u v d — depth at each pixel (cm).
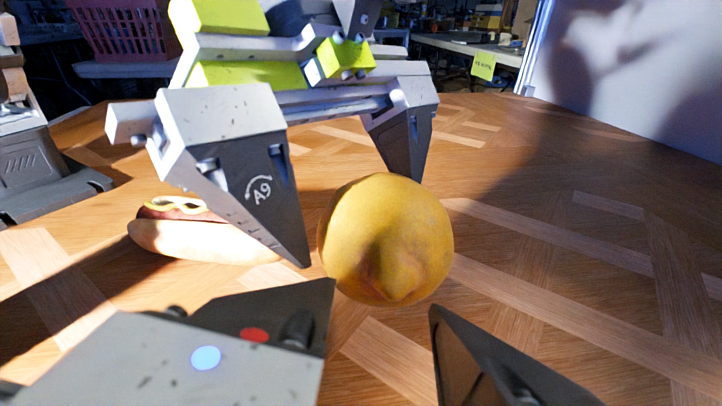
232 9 11.9
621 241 32.5
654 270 28.8
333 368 20.3
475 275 27.8
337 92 16.8
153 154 12.6
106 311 23.7
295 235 14.1
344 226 14.4
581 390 8.0
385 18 444.7
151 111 10.6
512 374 8.1
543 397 7.2
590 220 35.7
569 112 76.5
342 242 14.3
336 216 15.0
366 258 13.6
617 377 20.1
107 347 5.3
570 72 77.7
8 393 5.6
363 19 14.9
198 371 5.3
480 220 35.3
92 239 31.0
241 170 11.8
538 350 21.7
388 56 19.5
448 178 44.2
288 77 14.6
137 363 5.2
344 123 65.0
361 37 15.3
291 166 13.5
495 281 27.2
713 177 46.4
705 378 20.1
